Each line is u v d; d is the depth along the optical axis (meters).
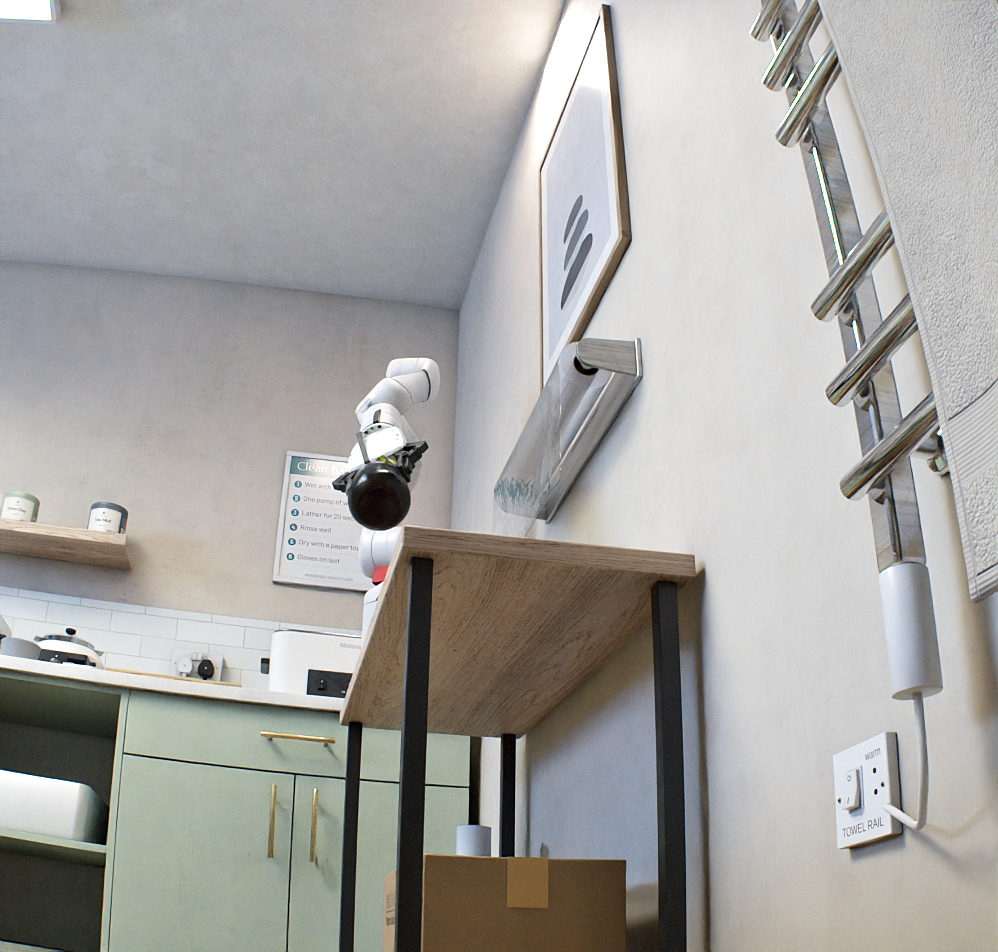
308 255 3.337
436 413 3.406
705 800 1.127
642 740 1.357
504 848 1.833
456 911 1.085
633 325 1.614
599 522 1.679
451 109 2.759
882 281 0.880
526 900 1.107
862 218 0.923
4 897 2.408
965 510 0.558
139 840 2.094
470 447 3.034
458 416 3.339
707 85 1.371
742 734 1.062
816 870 0.859
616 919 1.122
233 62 2.573
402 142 2.876
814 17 0.846
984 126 0.533
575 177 2.047
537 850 1.797
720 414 1.233
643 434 1.511
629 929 1.291
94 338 3.239
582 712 1.642
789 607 0.999
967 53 0.554
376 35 2.511
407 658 1.114
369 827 2.235
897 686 0.658
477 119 2.794
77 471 3.025
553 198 2.232
